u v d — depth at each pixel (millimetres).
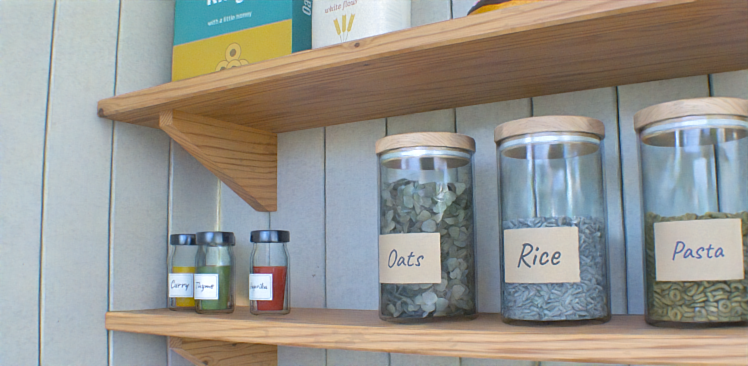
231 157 854
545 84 691
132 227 844
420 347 570
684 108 512
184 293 802
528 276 568
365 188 852
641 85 686
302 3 797
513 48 573
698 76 656
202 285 753
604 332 506
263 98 735
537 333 521
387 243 645
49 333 731
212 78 700
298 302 891
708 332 475
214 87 697
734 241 492
